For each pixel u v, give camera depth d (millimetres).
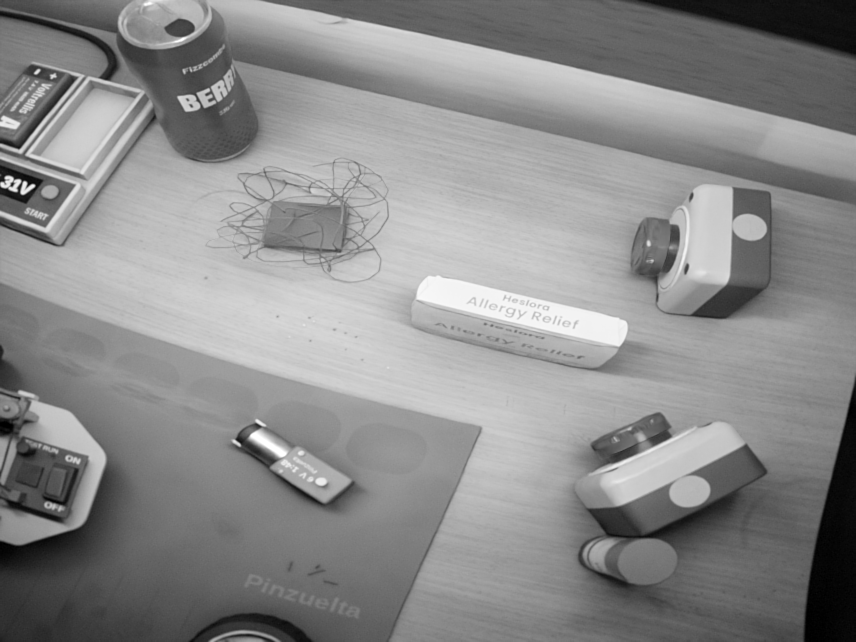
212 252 480
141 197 504
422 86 581
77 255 475
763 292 465
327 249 478
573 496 383
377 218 499
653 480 324
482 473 393
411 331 450
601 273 475
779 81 110
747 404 417
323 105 555
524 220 499
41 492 333
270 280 469
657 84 120
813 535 360
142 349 434
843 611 780
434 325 429
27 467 339
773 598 339
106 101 534
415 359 439
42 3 638
